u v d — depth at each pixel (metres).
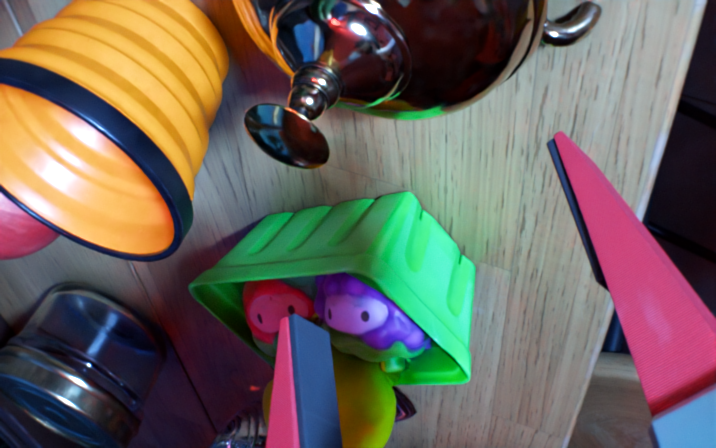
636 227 0.141
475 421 0.532
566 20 0.270
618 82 0.281
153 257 0.344
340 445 0.179
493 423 0.524
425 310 0.356
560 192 0.335
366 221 0.370
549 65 0.287
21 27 0.395
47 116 0.363
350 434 0.366
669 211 1.607
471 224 0.375
